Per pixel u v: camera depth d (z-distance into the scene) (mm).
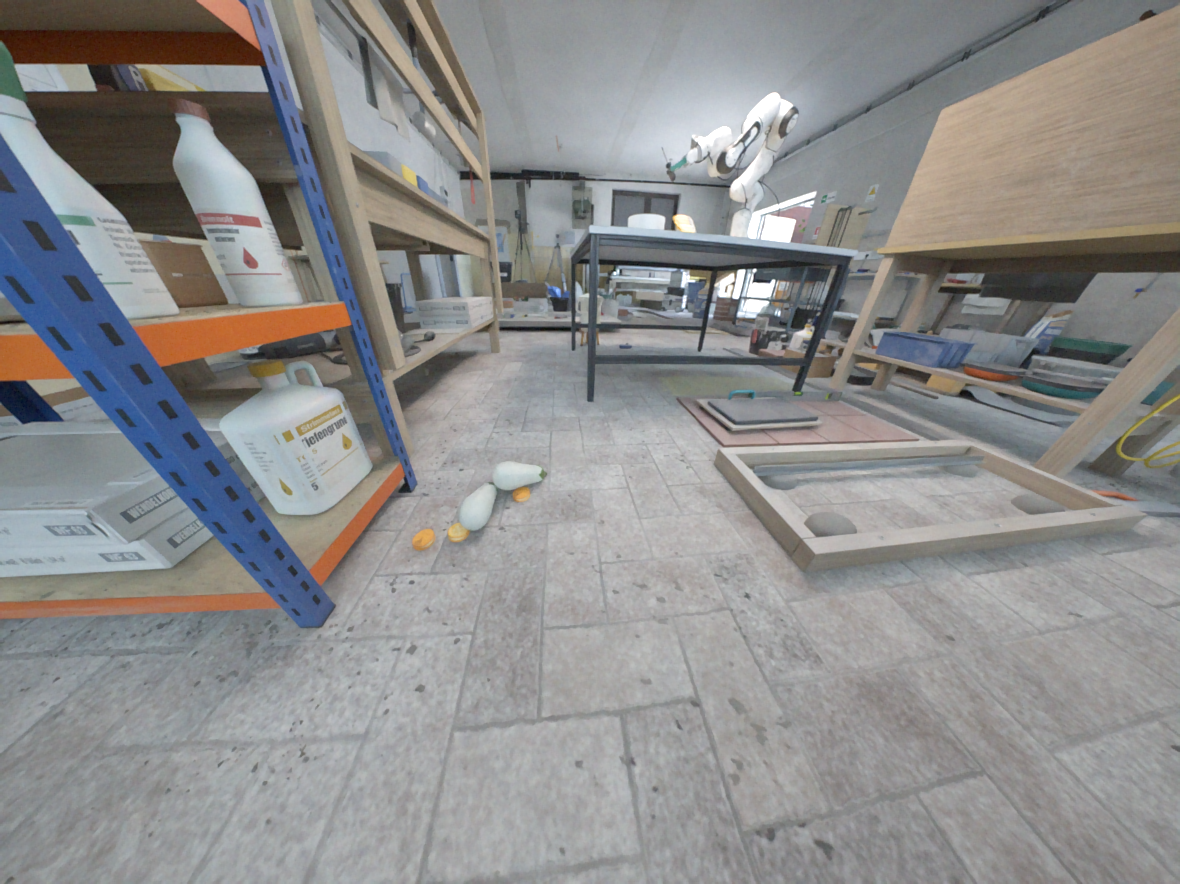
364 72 766
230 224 374
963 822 283
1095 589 530
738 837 280
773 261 1600
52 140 430
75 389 1255
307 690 376
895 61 3145
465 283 7860
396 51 767
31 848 244
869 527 684
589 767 326
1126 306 2082
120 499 366
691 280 7470
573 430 1108
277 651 415
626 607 505
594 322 1192
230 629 437
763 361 1393
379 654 422
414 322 1526
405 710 365
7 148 177
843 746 341
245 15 332
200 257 457
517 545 620
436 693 384
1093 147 755
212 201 357
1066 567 578
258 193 397
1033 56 2439
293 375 514
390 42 737
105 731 321
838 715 368
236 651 410
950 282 2976
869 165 4022
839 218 2652
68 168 238
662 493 789
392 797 297
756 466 819
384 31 709
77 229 241
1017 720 356
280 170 492
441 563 571
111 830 259
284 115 389
